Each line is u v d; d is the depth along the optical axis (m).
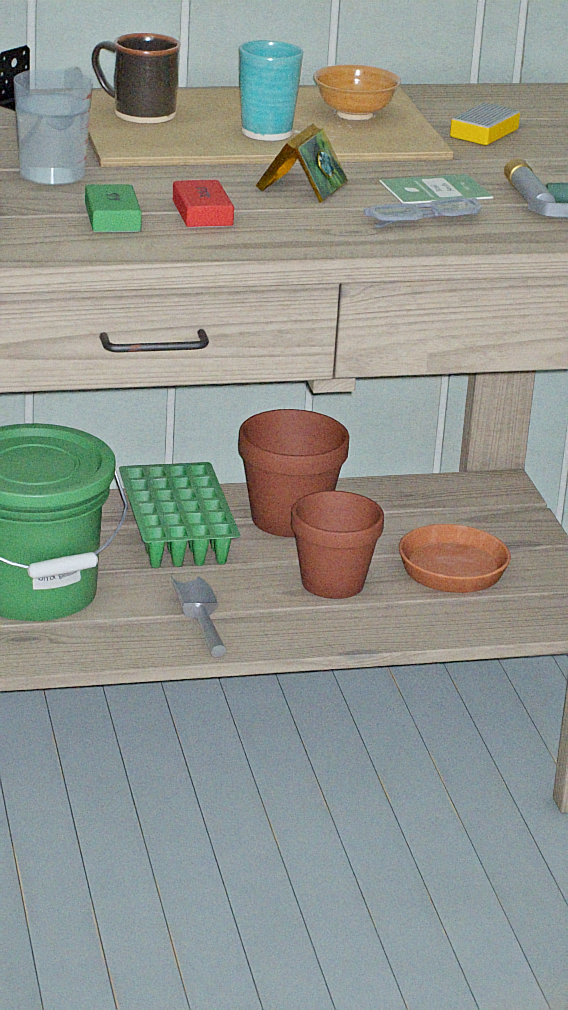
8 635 2.890
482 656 2.935
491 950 2.773
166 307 2.569
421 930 2.799
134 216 2.584
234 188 2.739
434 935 2.792
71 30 3.030
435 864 2.919
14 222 2.602
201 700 3.226
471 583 3.035
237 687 3.262
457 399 3.412
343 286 2.609
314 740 3.153
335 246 2.591
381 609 2.999
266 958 2.736
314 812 3.004
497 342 2.684
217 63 3.093
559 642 2.951
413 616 2.987
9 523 2.854
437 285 2.633
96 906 2.806
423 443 3.434
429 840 2.964
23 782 3.028
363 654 2.898
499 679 3.319
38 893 2.822
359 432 3.403
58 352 2.567
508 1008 2.680
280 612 2.987
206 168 2.795
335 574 2.990
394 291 2.625
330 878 2.881
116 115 2.916
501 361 2.697
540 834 2.988
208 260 2.533
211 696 3.237
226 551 3.066
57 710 3.184
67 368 2.578
